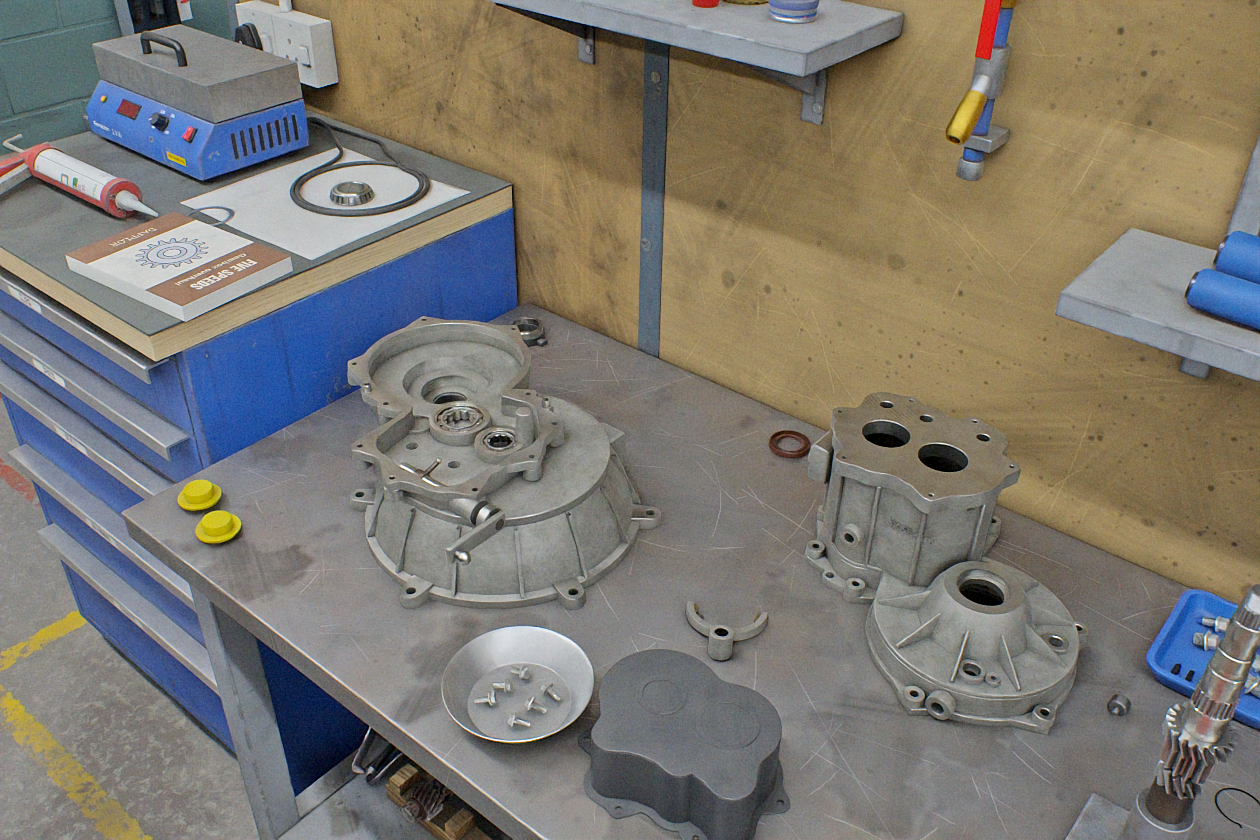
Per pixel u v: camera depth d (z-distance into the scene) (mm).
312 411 1579
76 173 1617
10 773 2007
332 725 1876
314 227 1583
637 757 990
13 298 1689
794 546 1329
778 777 1050
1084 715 1120
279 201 1657
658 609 1238
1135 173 1124
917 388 1409
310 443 1491
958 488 1147
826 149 1344
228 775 2009
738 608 1241
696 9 1208
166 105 1737
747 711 1029
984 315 1303
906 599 1179
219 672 1514
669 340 1660
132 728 2094
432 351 1505
